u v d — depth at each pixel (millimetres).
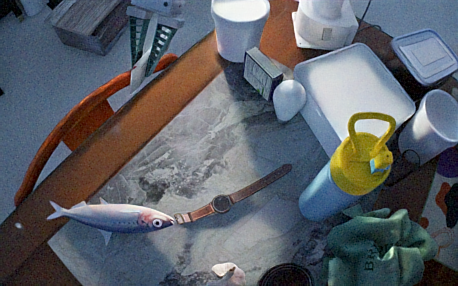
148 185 468
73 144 593
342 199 319
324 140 502
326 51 683
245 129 543
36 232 390
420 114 431
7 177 1207
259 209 447
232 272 325
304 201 415
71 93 1588
